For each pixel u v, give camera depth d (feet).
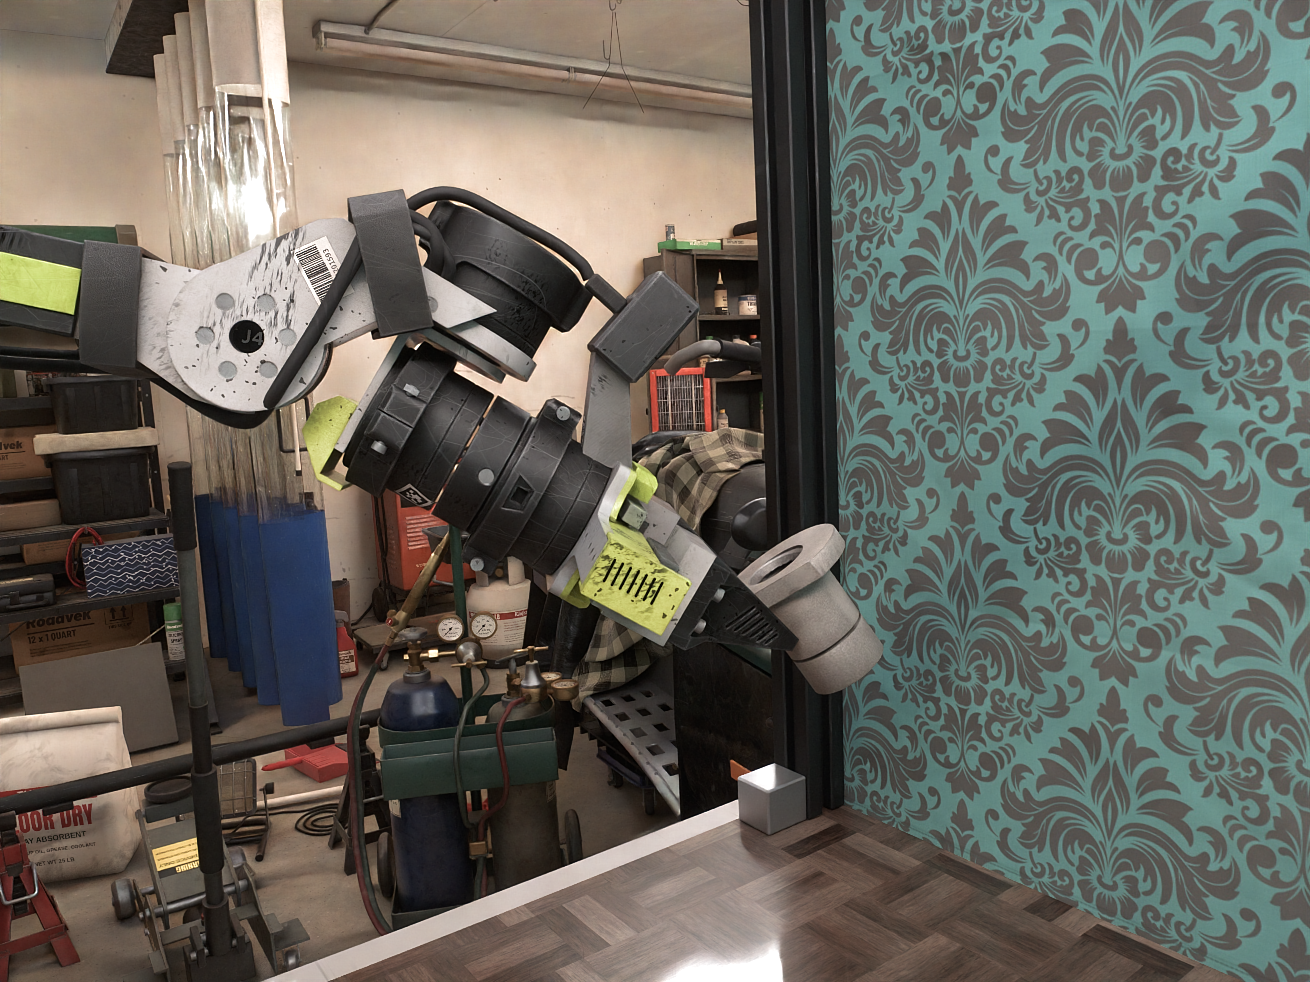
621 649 7.801
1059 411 1.909
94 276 1.093
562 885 2.222
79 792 6.936
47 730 7.970
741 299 19.079
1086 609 1.912
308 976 1.913
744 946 1.939
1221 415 1.660
